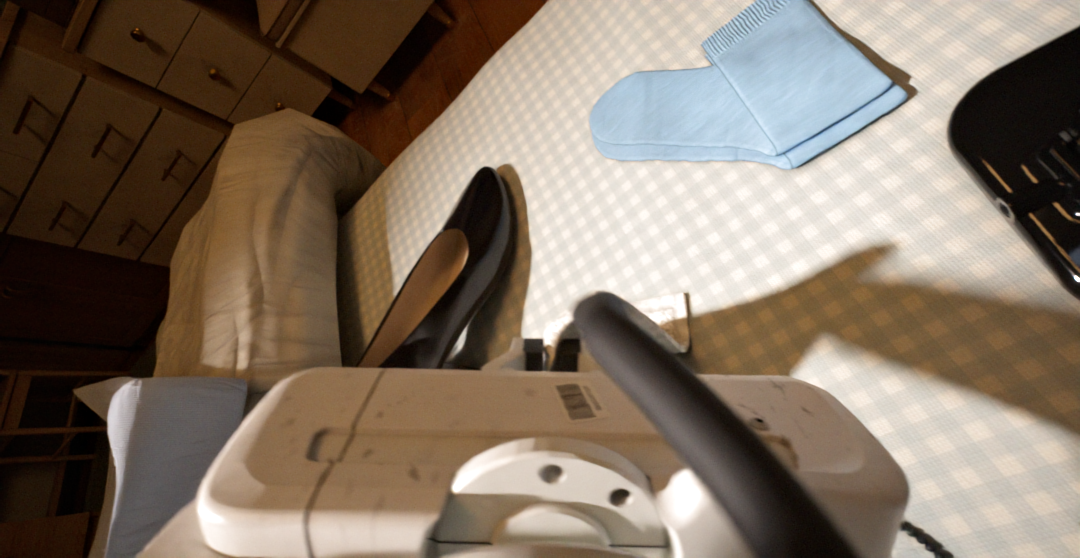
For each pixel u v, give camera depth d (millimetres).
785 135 296
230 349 449
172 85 1558
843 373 259
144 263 2240
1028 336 221
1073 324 214
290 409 152
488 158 482
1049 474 207
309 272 519
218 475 125
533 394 163
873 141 277
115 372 2728
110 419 331
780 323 284
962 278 239
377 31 1482
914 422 237
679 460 136
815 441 140
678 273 329
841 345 263
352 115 1890
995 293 231
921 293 247
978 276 236
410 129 1601
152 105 1587
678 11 385
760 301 294
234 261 490
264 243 493
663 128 358
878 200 269
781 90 308
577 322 75
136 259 2067
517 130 467
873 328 256
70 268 2136
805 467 130
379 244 567
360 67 1550
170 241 2047
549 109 447
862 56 285
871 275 262
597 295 65
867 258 265
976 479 220
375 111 1781
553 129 438
